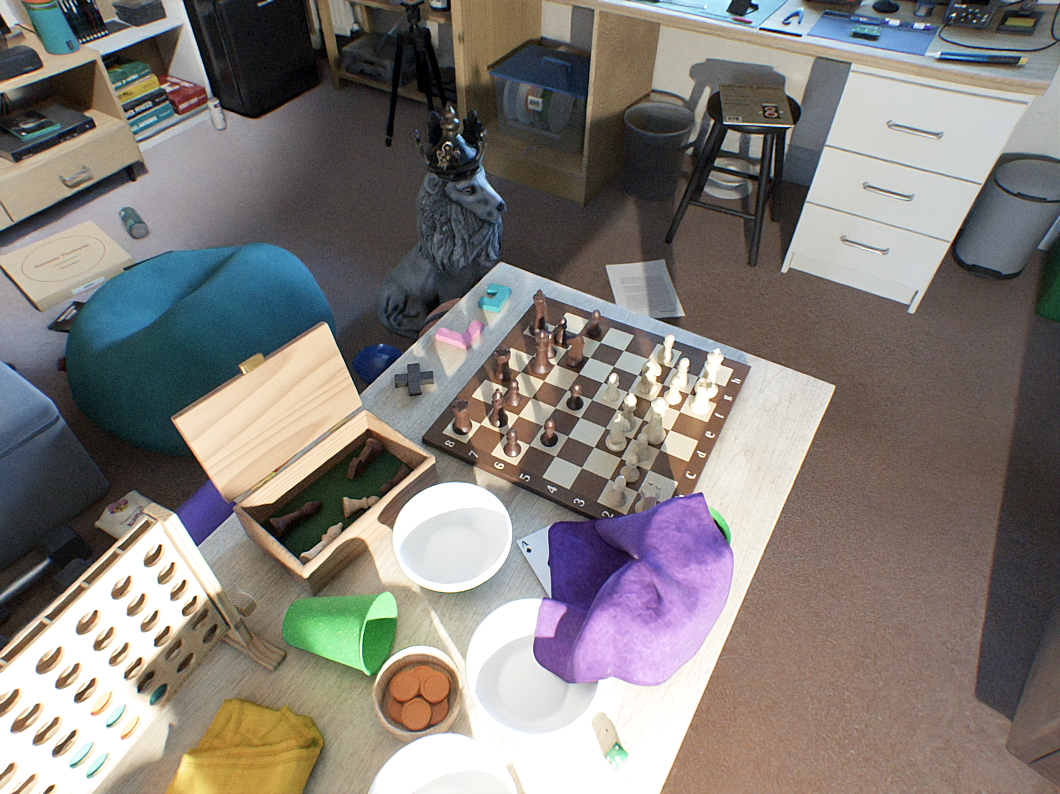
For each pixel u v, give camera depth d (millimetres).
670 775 1386
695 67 2804
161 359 1658
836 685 1500
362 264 2520
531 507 923
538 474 944
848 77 1964
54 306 2367
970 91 1853
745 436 1004
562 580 846
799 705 1472
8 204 2490
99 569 583
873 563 1696
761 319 2300
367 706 755
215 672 782
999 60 1802
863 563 1696
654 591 735
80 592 574
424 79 2775
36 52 2397
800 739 1428
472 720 745
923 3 2035
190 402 1706
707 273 2468
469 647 734
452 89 3185
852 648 1555
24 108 2785
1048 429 1976
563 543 881
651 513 792
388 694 759
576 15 2934
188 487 1860
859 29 1951
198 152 3065
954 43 1904
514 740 731
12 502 1632
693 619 719
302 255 2556
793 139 2775
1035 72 1771
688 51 2780
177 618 674
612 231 2650
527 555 873
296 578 842
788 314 2316
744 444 994
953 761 1405
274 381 854
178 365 1665
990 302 2347
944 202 2032
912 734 1435
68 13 2715
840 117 2039
